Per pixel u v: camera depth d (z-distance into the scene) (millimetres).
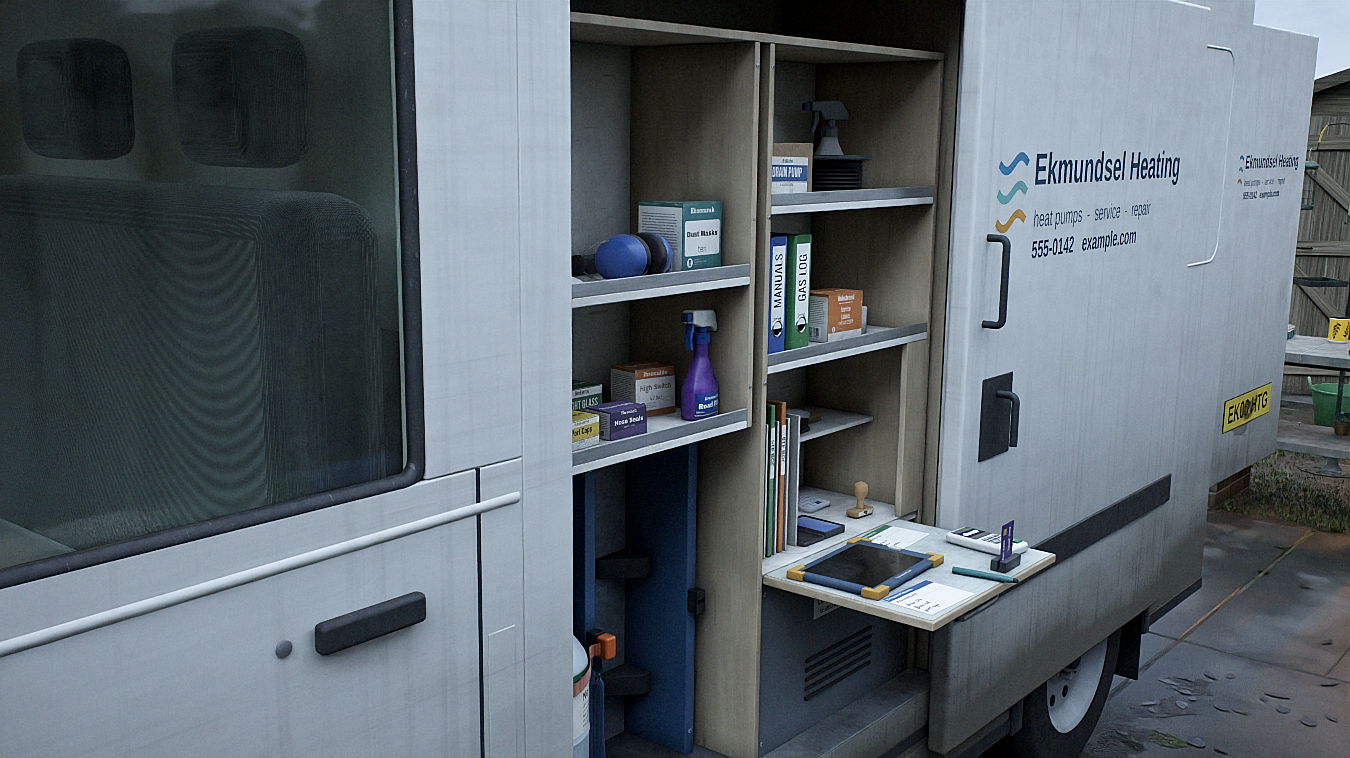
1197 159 3737
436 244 1634
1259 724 3956
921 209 2768
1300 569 5387
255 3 2055
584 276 2245
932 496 2883
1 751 1297
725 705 2516
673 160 2355
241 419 1749
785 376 2955
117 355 1944
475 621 1771
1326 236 8795
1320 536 5839
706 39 2173
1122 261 3258
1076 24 2868
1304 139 4759
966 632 2842
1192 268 3828
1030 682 3152
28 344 2130
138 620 1390
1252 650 4527
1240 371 4565
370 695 1647
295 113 1774
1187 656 4463
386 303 1949
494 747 1828
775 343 2401
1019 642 3071
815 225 2947
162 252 1820
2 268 2151
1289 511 6182
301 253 1667
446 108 1618
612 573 2492
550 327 1808
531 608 1852
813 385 3011
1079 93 2929
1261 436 4852
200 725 1464
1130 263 3301
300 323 1681
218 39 1757
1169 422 3684
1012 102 2682
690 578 2468
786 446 2542
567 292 1825
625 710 2618
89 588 1343
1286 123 4578
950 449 2724
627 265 2094
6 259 2137
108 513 2033
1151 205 3359
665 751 2538
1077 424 3172
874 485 2941
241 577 1475
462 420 1705
